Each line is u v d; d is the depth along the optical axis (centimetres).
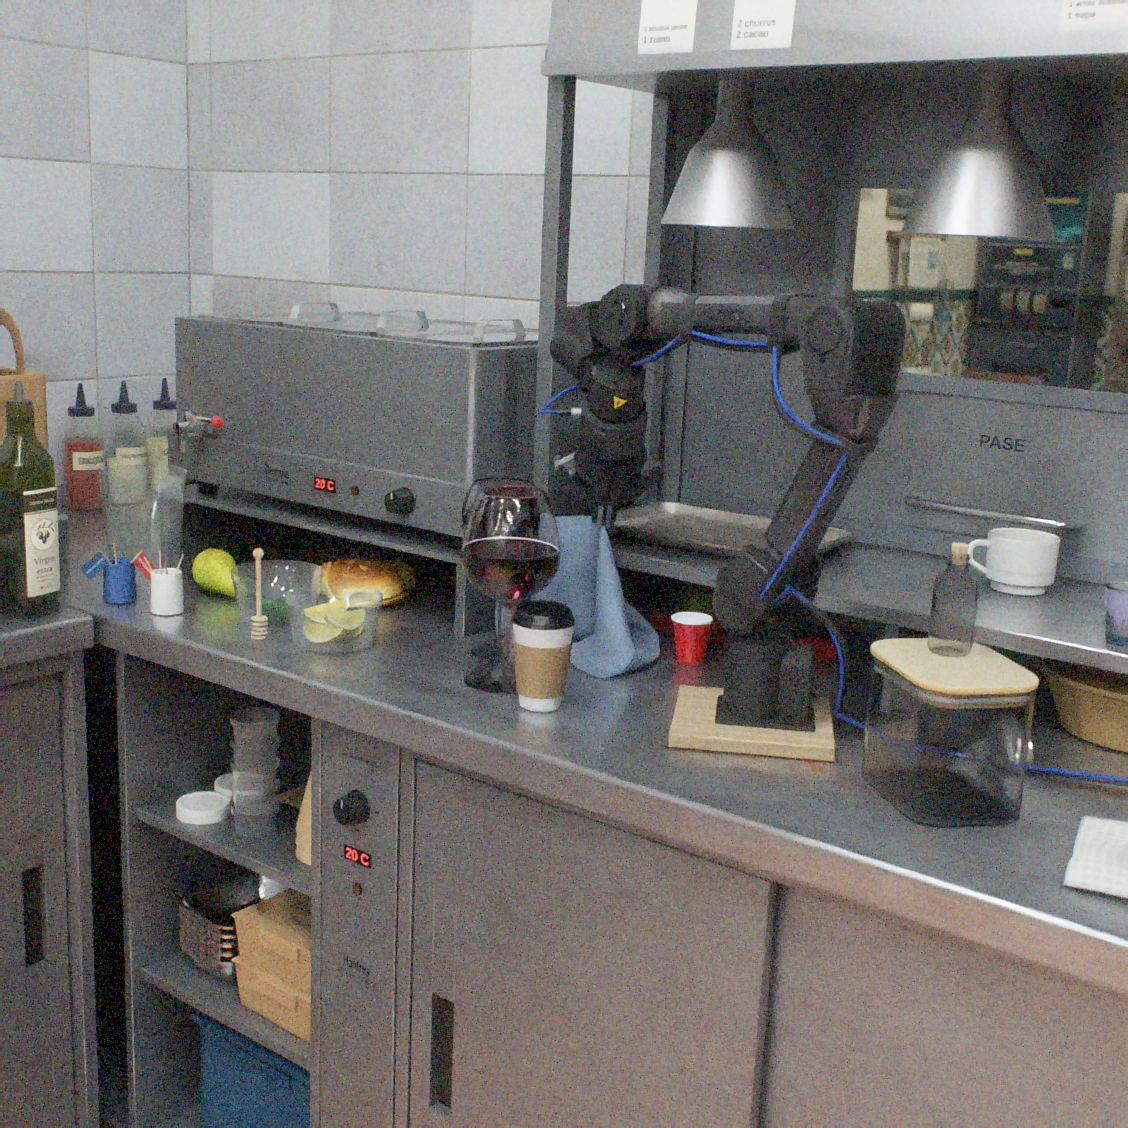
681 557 169.6
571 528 176.3
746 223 162.7
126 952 191.3
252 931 179.8
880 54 140.2
